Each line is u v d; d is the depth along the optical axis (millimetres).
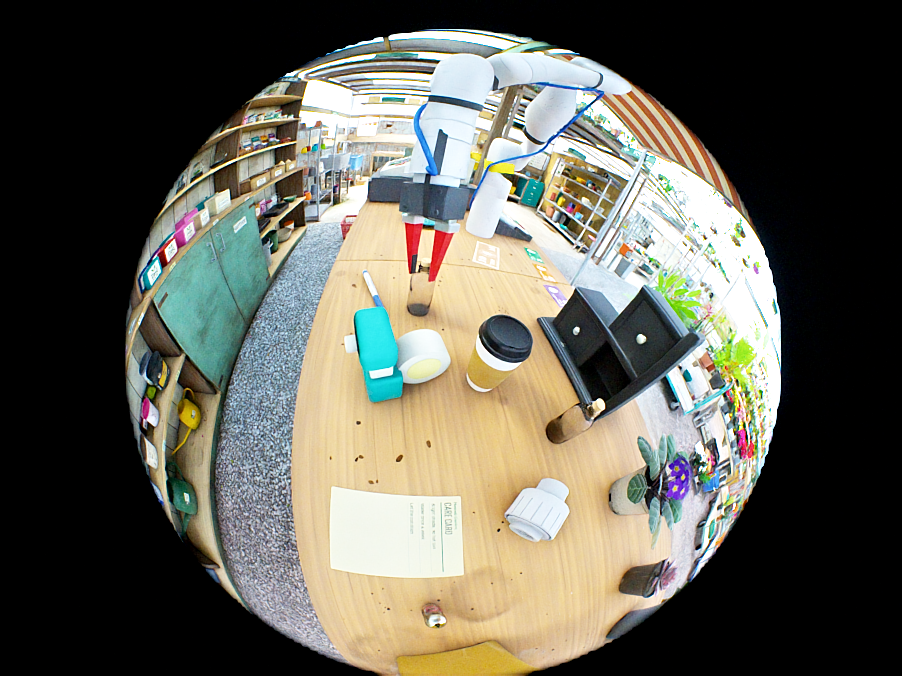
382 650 68
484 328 249
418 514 208
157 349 377
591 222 3445
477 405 309
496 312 435
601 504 246
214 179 500
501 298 467
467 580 166
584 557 190
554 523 171
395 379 250
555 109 216
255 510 640
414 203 247
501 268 548
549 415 324
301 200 1671
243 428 863
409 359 248
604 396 349
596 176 2811
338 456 225
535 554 194
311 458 213
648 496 187
